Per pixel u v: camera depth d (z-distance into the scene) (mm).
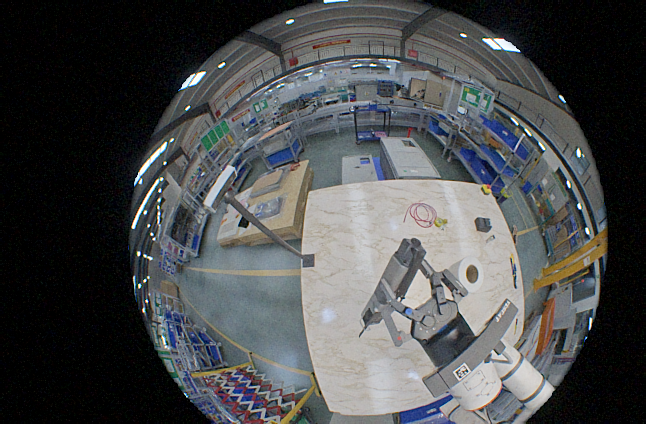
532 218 1596
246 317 1034
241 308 1075
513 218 1565
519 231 1444
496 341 52
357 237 611
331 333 445
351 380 344
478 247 572
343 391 309
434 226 626
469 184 767
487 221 565
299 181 1462
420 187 732
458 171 1972
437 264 550
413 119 2667
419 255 187
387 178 1450
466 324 119
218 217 1785
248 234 1187
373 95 2385
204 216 1693
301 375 800
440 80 3262
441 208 671
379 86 4686
